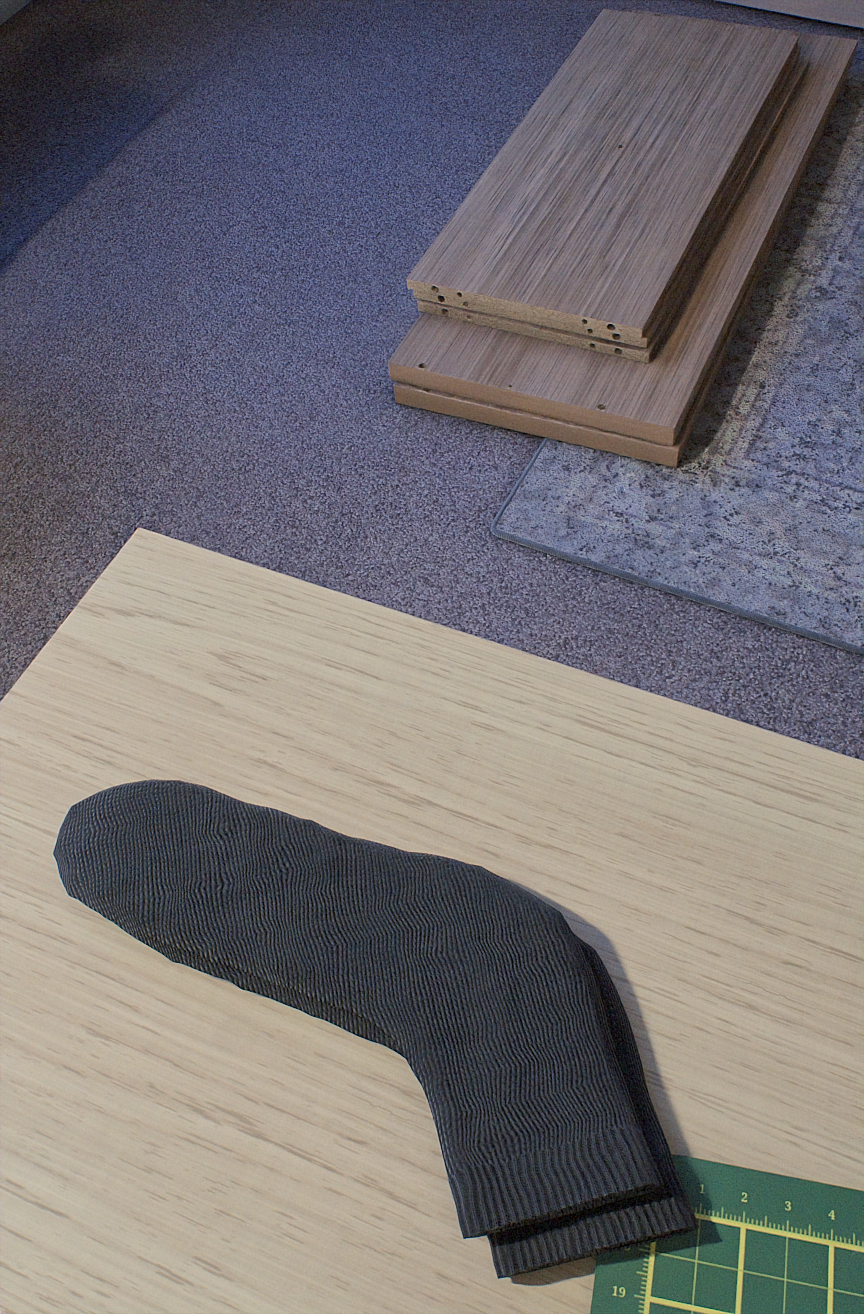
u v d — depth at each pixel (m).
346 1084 0.404
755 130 1.694
